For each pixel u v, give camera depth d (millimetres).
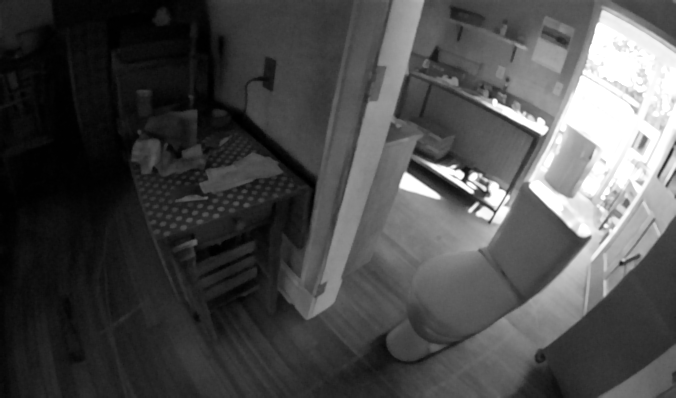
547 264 851
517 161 2214
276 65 870
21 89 1043
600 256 1646
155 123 918
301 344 1110
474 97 1906
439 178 2531
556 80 1720
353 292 1388
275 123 969
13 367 507
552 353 1011
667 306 471
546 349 1055
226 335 1066
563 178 2854
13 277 828
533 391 954
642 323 569
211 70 1302
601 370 692
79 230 1254
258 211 781
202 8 1230
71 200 1410
